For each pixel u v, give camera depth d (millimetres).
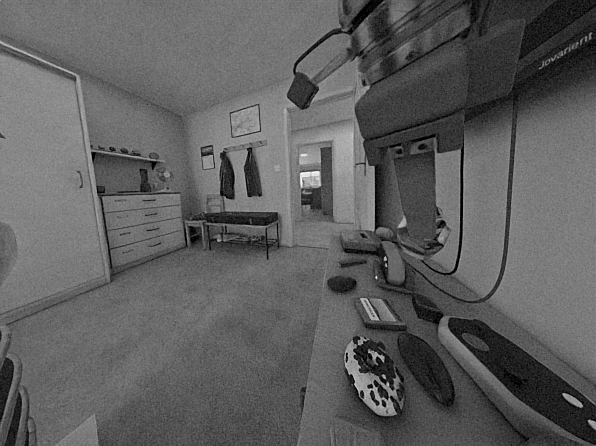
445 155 494
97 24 1191
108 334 855
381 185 1241
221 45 1406
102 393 597
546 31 193
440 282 408
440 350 242
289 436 471
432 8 72
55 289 1135
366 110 85
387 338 265
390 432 164
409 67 77
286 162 1953
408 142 86
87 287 1268
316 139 3326
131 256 1644
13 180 995
